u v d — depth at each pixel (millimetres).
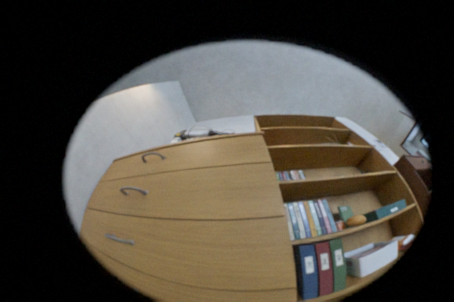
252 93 1350
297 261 305
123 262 144
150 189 297
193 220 244
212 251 185
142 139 733
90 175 333
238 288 130
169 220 232
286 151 666
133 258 159
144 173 349
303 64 808
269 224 214
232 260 172
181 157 379
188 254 180
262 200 250
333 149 645
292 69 924
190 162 355
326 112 1591
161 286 118
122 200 278
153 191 291
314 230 410
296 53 628
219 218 231
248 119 1587
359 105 1302
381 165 559
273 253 176
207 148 396
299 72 959
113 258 144
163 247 188
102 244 167
